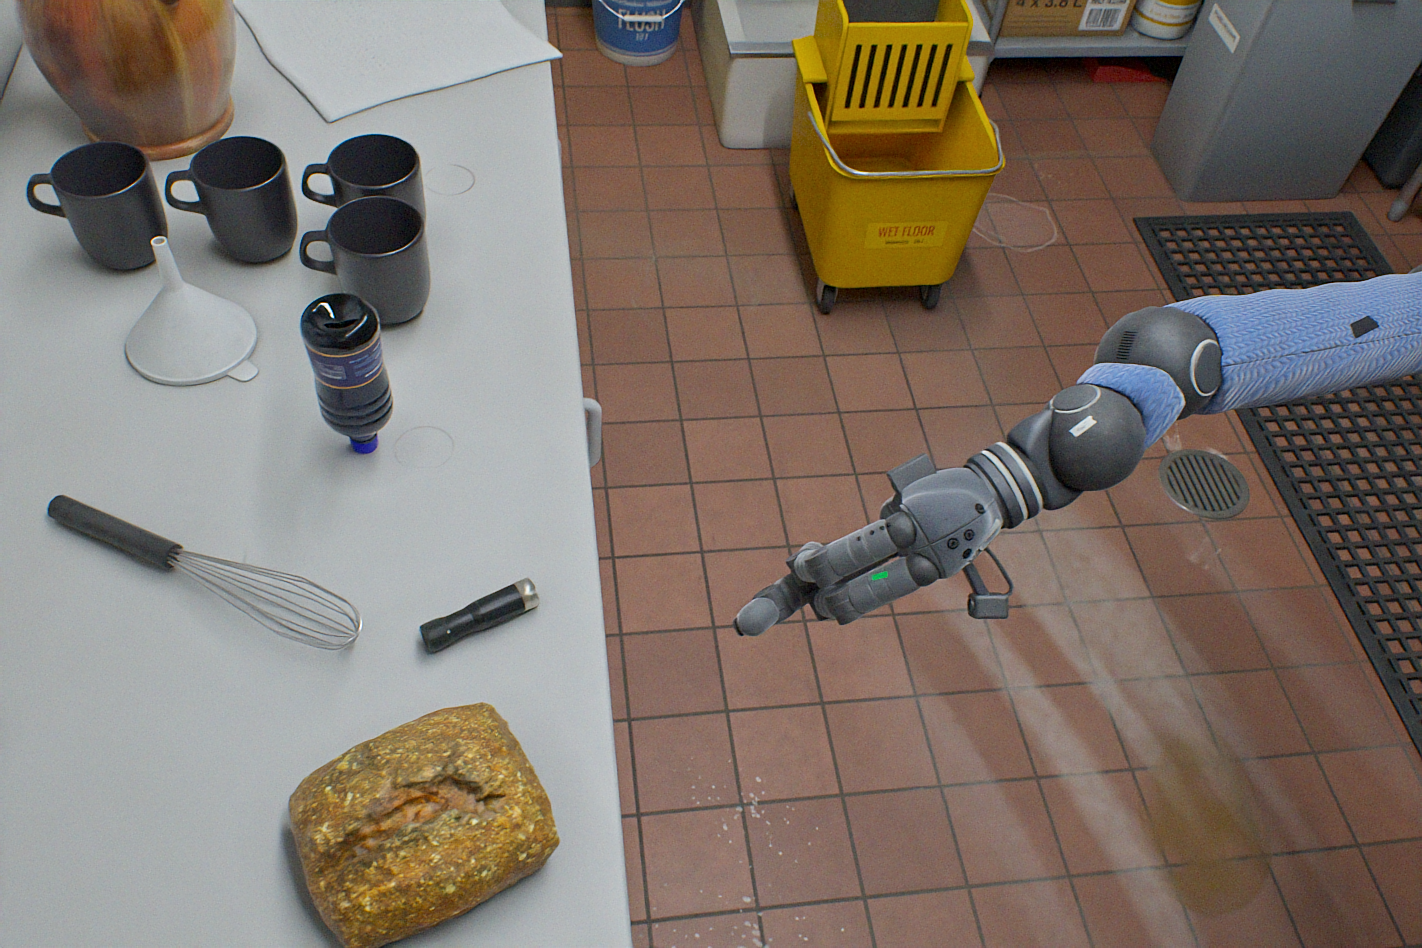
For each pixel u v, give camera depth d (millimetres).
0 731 928
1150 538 2330
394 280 1168
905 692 2071
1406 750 2087
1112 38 3171
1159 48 3173
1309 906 1897
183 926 851
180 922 853
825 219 2438
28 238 1265
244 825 899
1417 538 2373
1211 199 3004
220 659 982
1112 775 2009
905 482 887
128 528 1022
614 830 920
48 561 1025
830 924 1814
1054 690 2100
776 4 3328
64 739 929
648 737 1977
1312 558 2334
